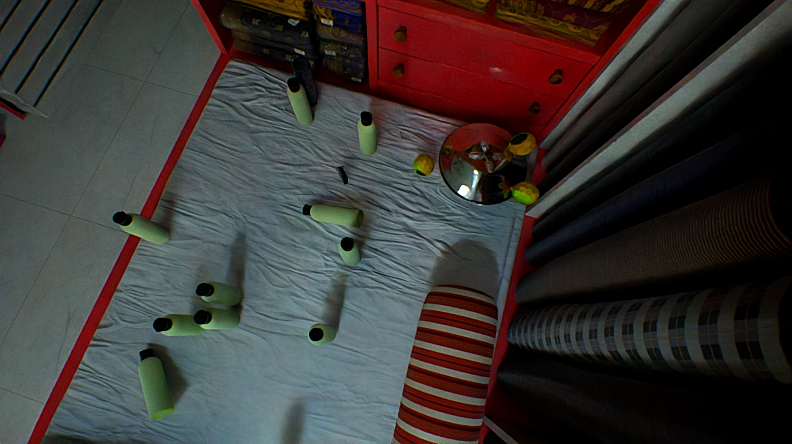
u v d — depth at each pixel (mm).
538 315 876
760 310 357
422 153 1113
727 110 484
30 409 1169
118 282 1054
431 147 1120
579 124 955
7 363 1200
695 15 600
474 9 846
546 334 795
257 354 955
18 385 1185
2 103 1331
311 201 1062
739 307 381
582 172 833
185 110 1453
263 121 1120
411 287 1015
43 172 1368
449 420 759
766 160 417
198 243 1022
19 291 1259
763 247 380
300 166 1090
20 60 1264
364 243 1039
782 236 361
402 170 1099
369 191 1078
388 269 1024
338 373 951
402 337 980
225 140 1104
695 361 427
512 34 853
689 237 464
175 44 1527
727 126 497
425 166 1023
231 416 917
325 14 993
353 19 979
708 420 376
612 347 571
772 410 333
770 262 389
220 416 916
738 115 477
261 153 1094
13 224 1315
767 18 417
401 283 1017
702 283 492
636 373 634
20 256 1288
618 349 557
